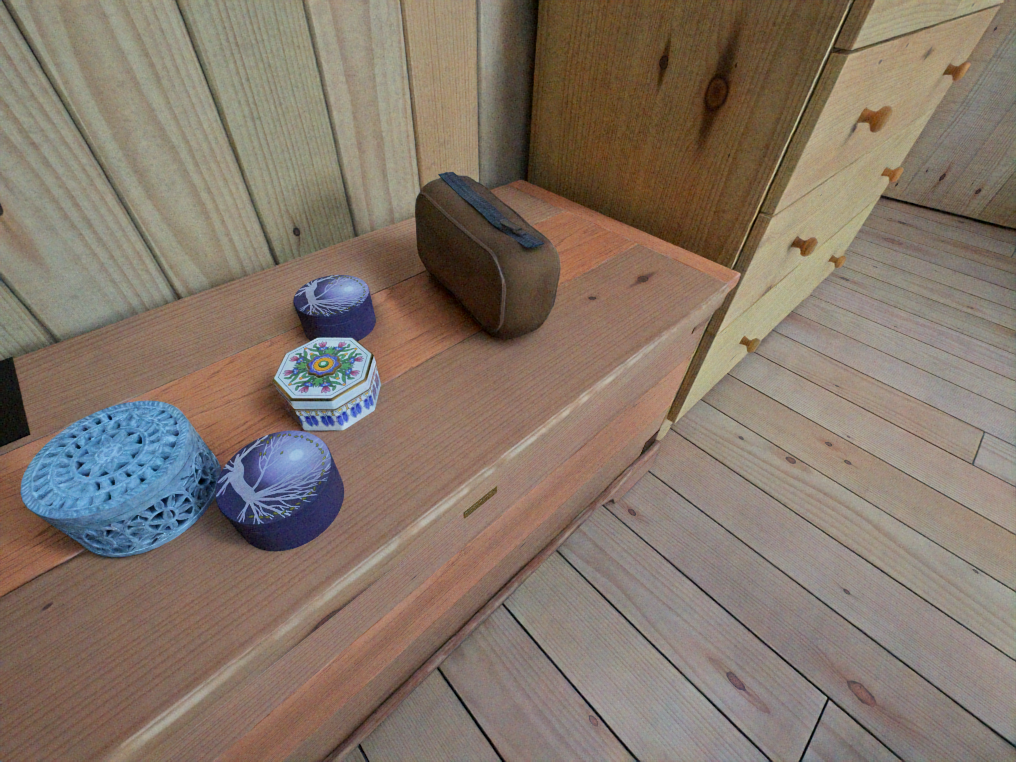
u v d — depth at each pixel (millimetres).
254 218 596
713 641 718
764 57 517
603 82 673
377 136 651
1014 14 1509
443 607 543
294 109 560
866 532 856
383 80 615
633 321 531
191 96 486
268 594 306
